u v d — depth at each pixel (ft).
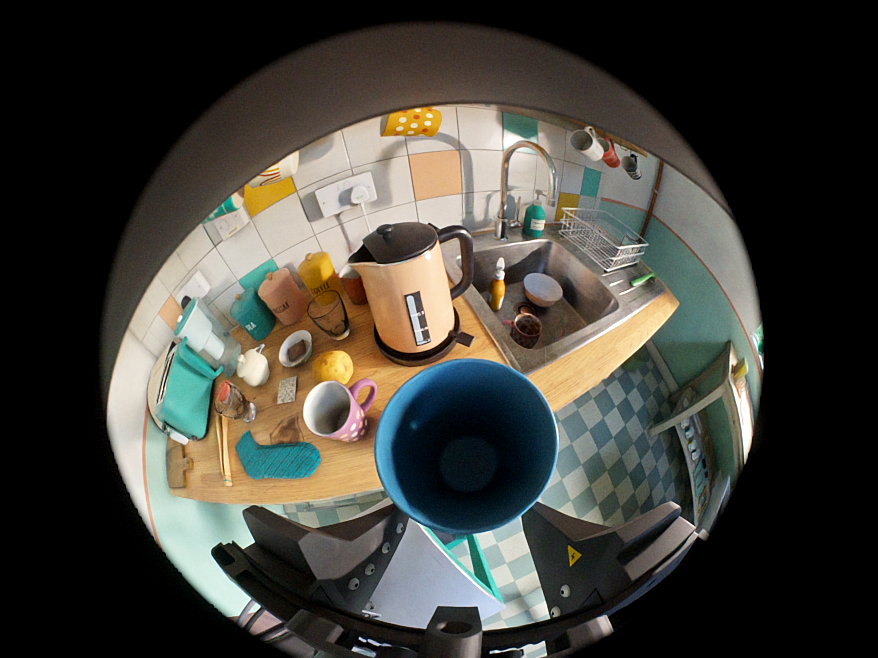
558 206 2.136
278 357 1.544
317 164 1.092
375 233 0.955
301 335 1.566
